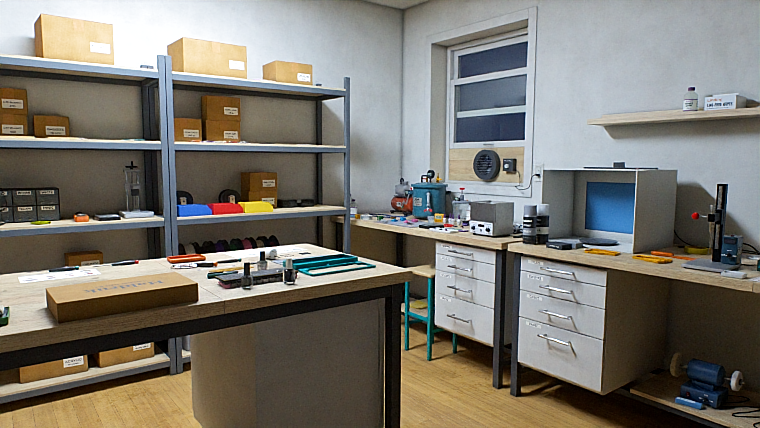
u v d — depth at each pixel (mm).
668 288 2720
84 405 2595
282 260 1852
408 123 4288
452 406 2603
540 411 2552
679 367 2397
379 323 1732
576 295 2393
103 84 2997
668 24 2641
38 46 2620
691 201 2606
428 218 3741
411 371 3041
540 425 2415
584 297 2361
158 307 1253
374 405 1759
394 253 4420
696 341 2626
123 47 3043
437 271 3126
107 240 3080
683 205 2637
